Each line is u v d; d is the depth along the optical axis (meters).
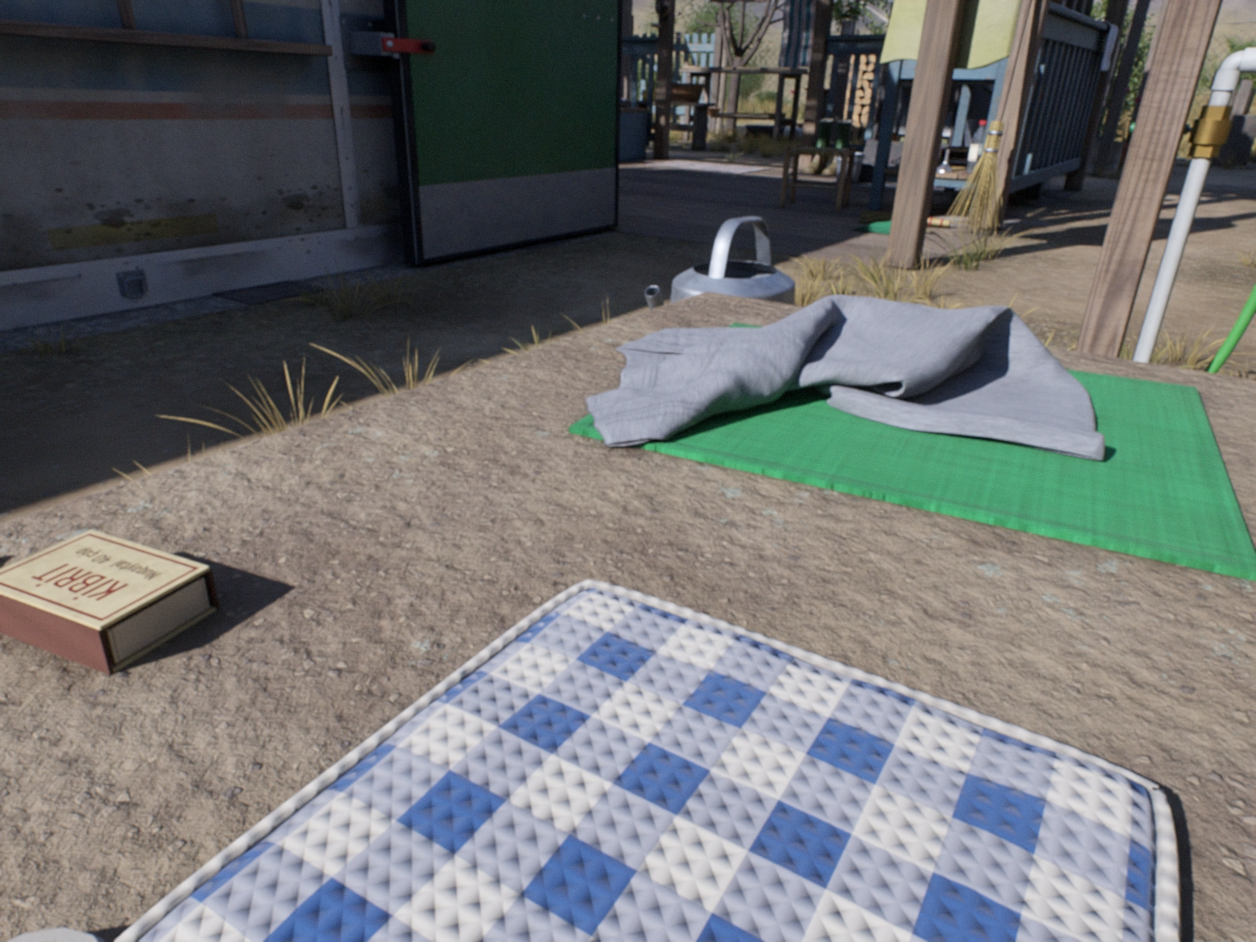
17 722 0.226
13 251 2.023
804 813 0.191
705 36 11.163
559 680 0.232
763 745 0.210
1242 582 0.308
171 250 2.314
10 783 0.207
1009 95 3.766
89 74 2.061
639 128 7.137
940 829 0.189
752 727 0.216
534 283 2.695
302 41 2.472
